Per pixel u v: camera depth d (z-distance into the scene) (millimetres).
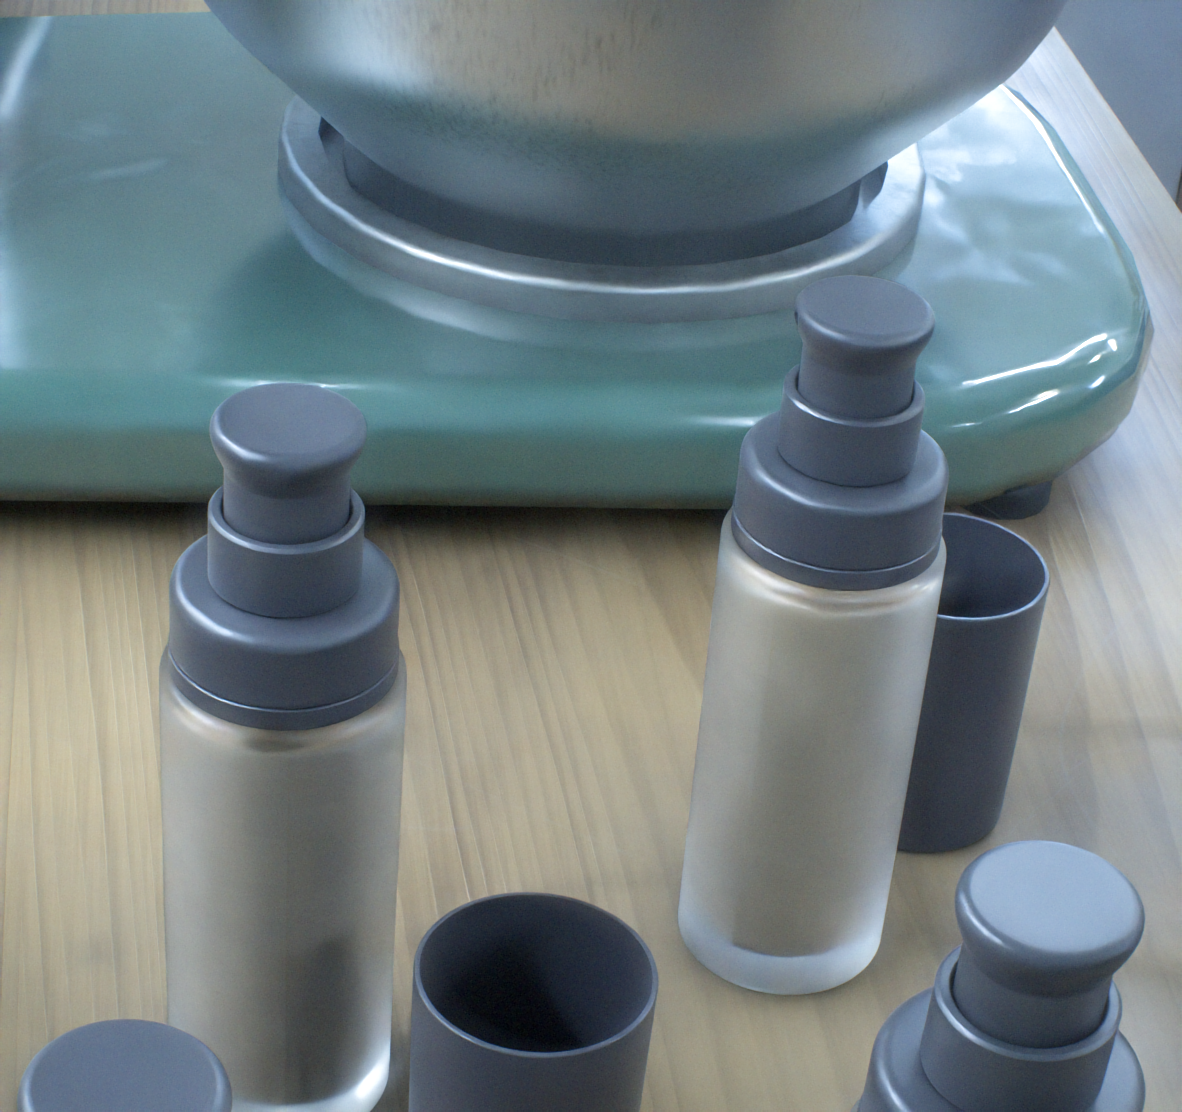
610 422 501
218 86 601
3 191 552
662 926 431
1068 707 488
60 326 506
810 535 373
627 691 483
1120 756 477
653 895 437
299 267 531
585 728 473
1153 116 2062
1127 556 532
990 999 267
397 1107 393
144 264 529
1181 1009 422
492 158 495
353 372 499
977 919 264
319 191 543
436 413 497
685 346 516
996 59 498
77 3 729
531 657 490
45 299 514
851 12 462
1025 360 521
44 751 456
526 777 461
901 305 369
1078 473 557
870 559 374
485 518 527
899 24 470
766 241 539
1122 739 481
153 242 536
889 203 557
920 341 364
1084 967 260
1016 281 549
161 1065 239
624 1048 342
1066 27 2052
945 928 435
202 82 603
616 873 441
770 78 469
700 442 503
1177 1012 421
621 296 518
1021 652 432
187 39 623
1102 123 709
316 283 526
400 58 473
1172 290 630
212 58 614
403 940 424
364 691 344
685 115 472
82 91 595
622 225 520
